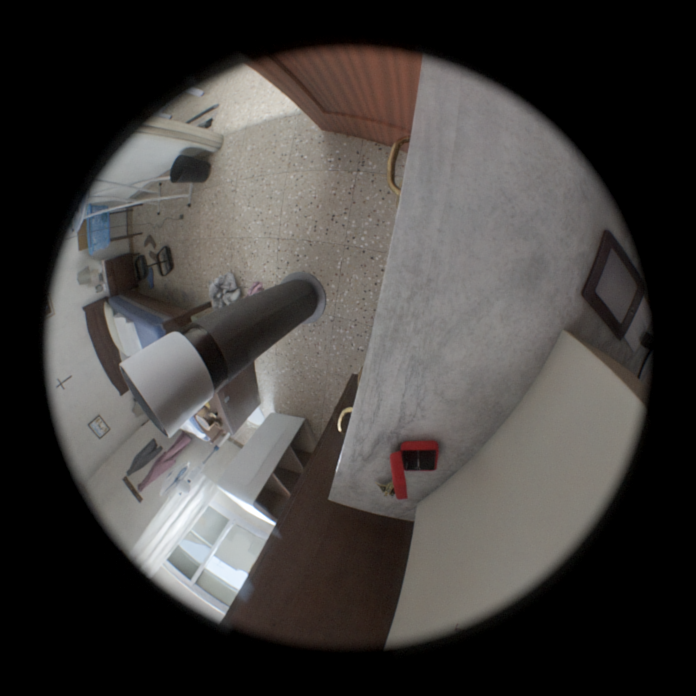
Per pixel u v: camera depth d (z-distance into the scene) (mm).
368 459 298
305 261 1034
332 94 314
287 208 908
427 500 307
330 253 977
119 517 820
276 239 1012
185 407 389
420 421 229
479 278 141
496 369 171
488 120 67
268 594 242
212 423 1412
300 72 204
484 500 161
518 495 116
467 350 173
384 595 278
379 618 209
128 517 909
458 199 116
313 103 383
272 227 982
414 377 203
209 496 1578
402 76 170
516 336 150
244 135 695
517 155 76
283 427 1531
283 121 628
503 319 148
